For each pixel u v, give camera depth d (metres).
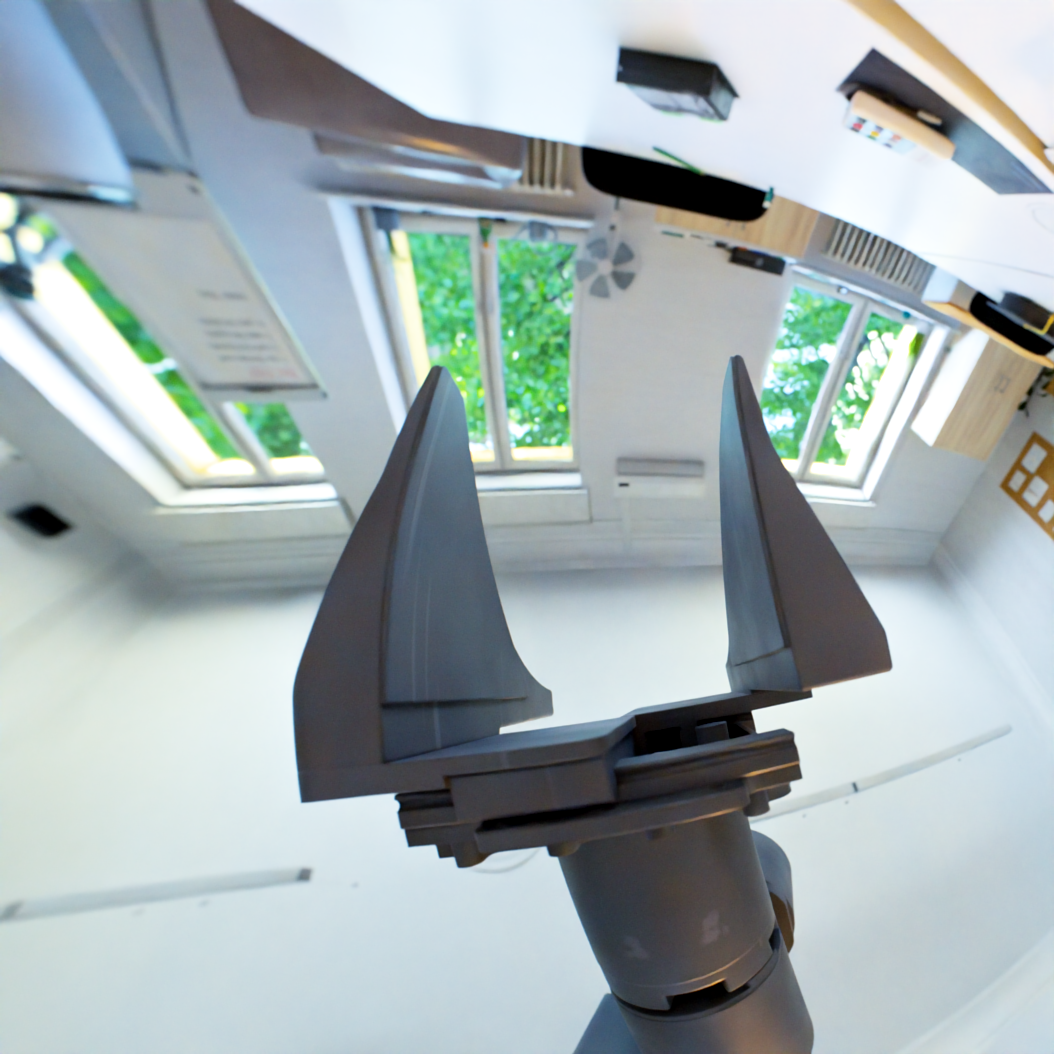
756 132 0.301
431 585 0.050
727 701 0.108
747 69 0.172
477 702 0.066
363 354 1.128
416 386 1.559
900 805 2.676
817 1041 1.372
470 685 0.063
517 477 2.432
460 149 0.446
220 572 1.153
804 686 0.067
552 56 0.150
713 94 0.194
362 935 0.804
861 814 2.530
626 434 2.543
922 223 0.528
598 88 0.207
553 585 2.814
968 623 4.561
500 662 0.080
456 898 1.164
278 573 1.451
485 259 1.289
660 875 0.066
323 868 0.859
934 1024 1.570
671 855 0.069
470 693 0.062
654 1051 0.056
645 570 3.338
